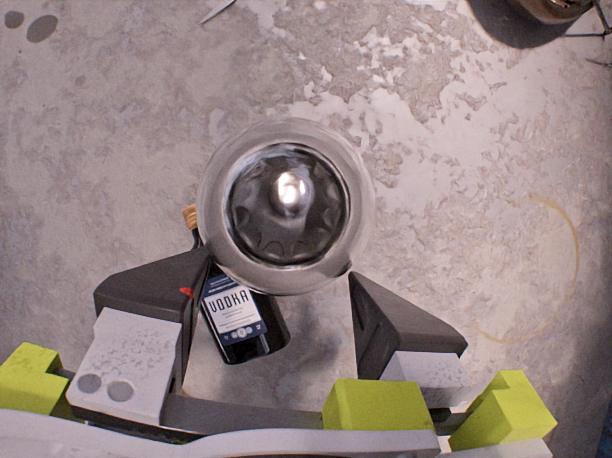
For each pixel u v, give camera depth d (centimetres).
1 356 31.3
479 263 31.4
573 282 32.3
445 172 29.9
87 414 6.1
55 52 26.5
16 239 29.2
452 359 9.6
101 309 8.1
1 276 29.8
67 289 30.3
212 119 28.4
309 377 32.5
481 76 28.6
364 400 6.9
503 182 30.2
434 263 31.2
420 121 29.1
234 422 7.0
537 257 31.6
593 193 30.8
